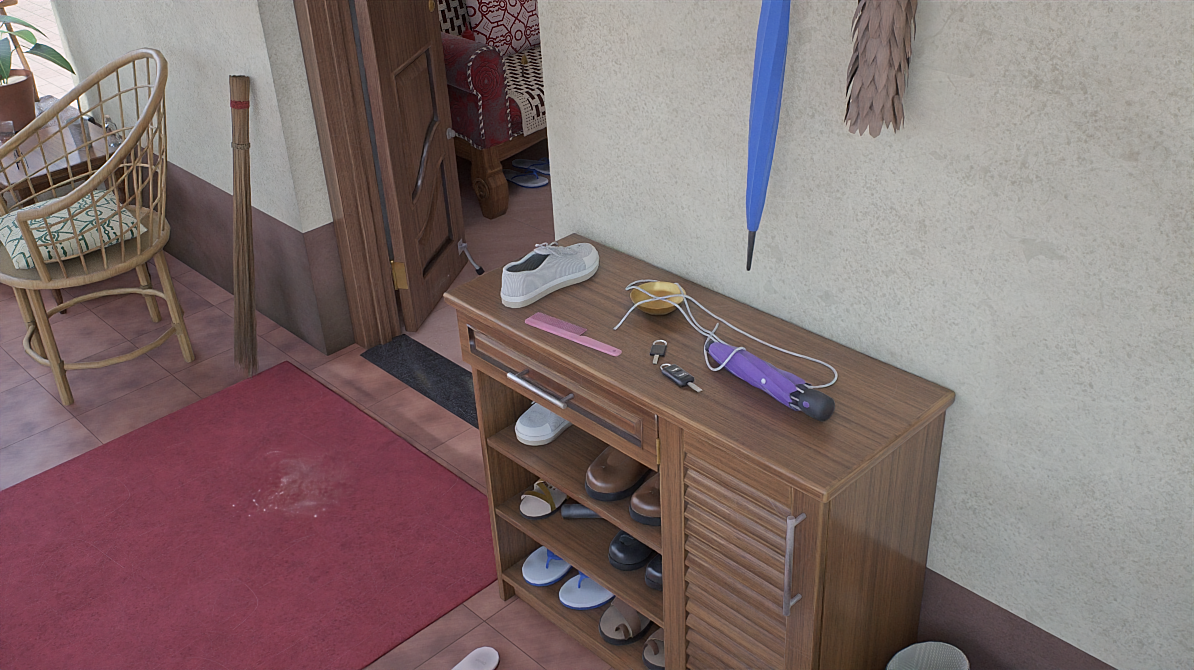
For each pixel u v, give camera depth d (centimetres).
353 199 333.5
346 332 357.2
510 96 426.6
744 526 182.7
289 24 308.3
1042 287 164.6
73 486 303.6
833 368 189.1
